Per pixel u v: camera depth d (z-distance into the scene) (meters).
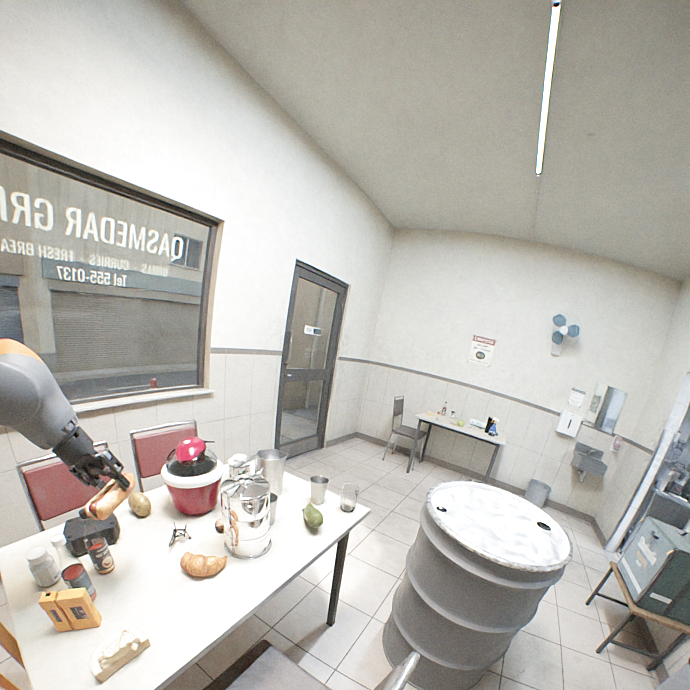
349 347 3.463
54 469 0.757
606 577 1.702
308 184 1.788
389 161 1.781
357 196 2.331
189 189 1.115
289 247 1.993
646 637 1.470
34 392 0.279
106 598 0.493
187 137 0.932
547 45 0.598
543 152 1.232
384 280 3.527
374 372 4.081
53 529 0.599
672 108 0.643
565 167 1.314
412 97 1.074
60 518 1.181
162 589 0.575
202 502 0.841
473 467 3.872
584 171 1.278
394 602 1.292
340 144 1.612
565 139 1.083
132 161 0.807
